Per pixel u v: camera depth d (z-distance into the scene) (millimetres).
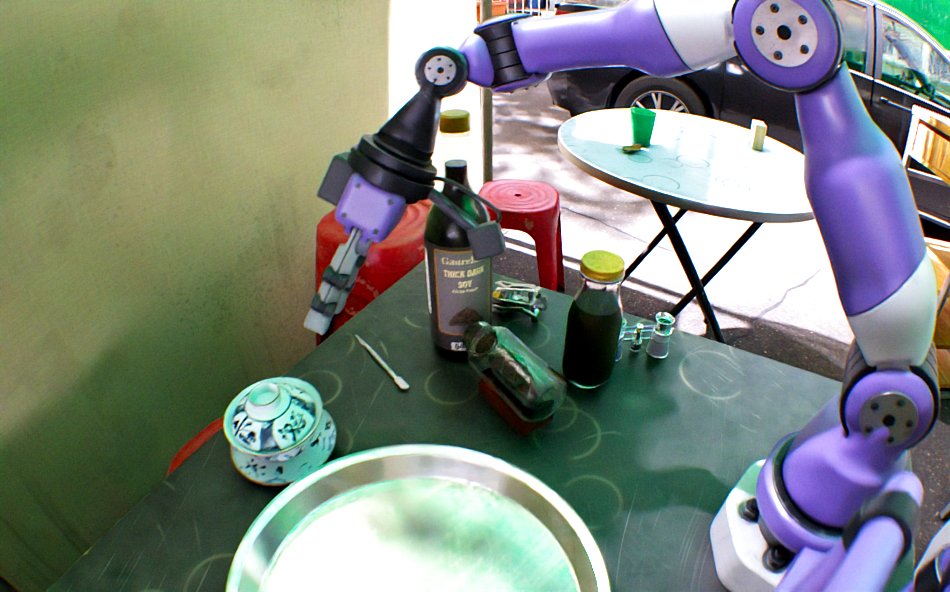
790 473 316
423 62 330
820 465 281
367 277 1079
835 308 1911
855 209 213
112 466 932
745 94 2602
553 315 677
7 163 589
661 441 498
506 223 1624
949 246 1446
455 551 402
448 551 402
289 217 1298
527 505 433
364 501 442
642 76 2921
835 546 152
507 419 527
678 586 363
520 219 1607
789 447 339
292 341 1452
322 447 487
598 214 2601
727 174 1125
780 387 549
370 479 457
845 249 229
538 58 317
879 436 241
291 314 1415
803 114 223
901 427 228
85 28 645
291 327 1431
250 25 985
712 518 416
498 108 4377
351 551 398
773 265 2202
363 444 503
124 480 969
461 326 572
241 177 1126
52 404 771
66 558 816
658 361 598
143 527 394
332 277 379
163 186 938
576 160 1184
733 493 385
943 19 3024
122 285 917
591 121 1443
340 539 407
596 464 479
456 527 422
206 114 973
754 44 214
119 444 951
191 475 455
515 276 2127
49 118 649
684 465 470
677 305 1370
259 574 365
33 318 709
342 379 581
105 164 802
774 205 988
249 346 1315
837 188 217
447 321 571
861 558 98
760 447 478
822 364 1626
